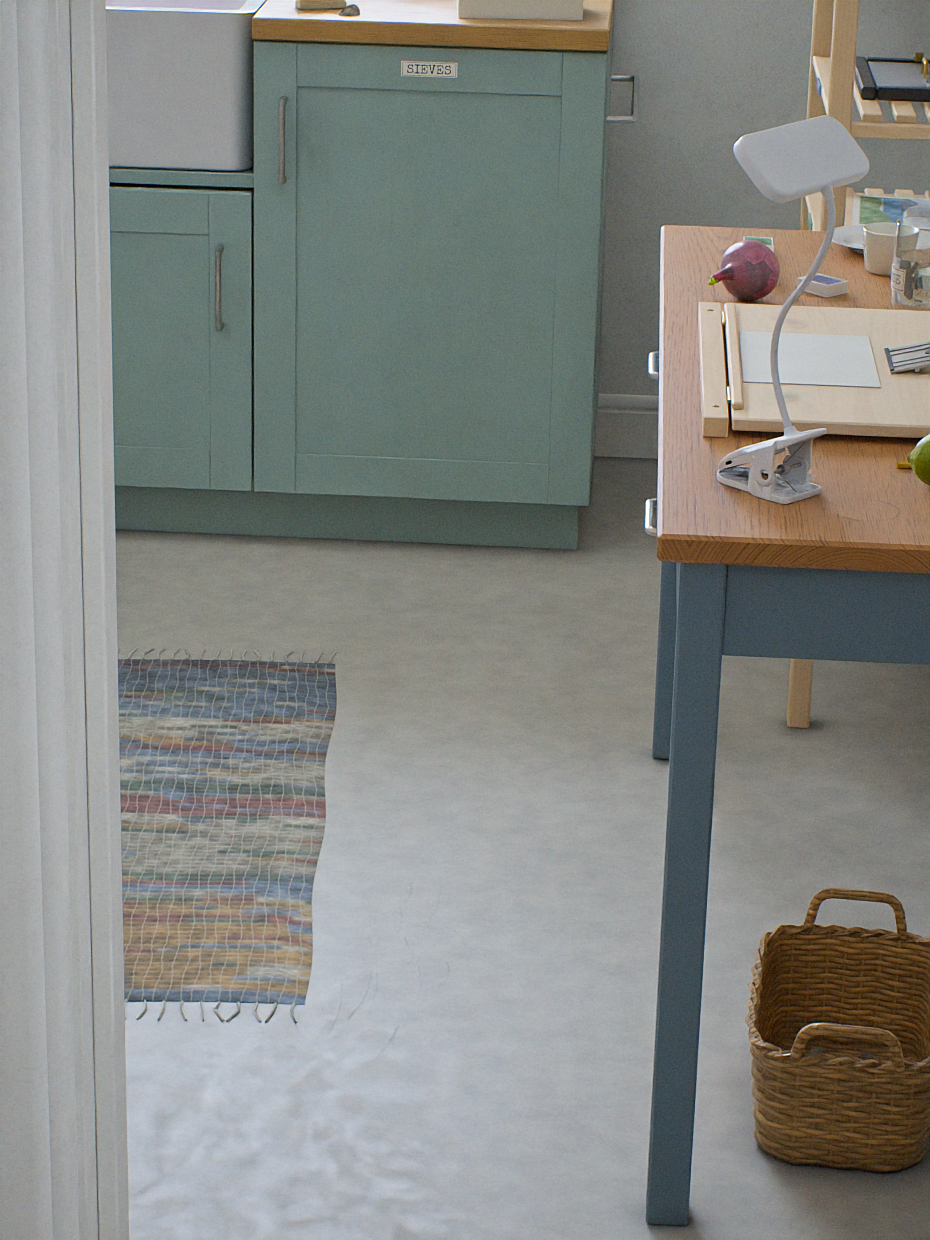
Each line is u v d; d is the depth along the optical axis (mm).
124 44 4706
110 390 1499
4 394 1429
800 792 4063
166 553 4934
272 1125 3189
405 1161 3125
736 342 3272
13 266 1408
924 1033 3317
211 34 4691
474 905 3708
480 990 3494
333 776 4077
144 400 4885
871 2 5185
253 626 4620
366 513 5003
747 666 4507
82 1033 1571
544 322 4792
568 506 4974
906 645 2790
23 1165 1582
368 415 4868
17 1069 1561
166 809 3950
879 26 5199
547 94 4657
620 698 4373
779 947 3342
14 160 1390
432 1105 3237
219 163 4767
